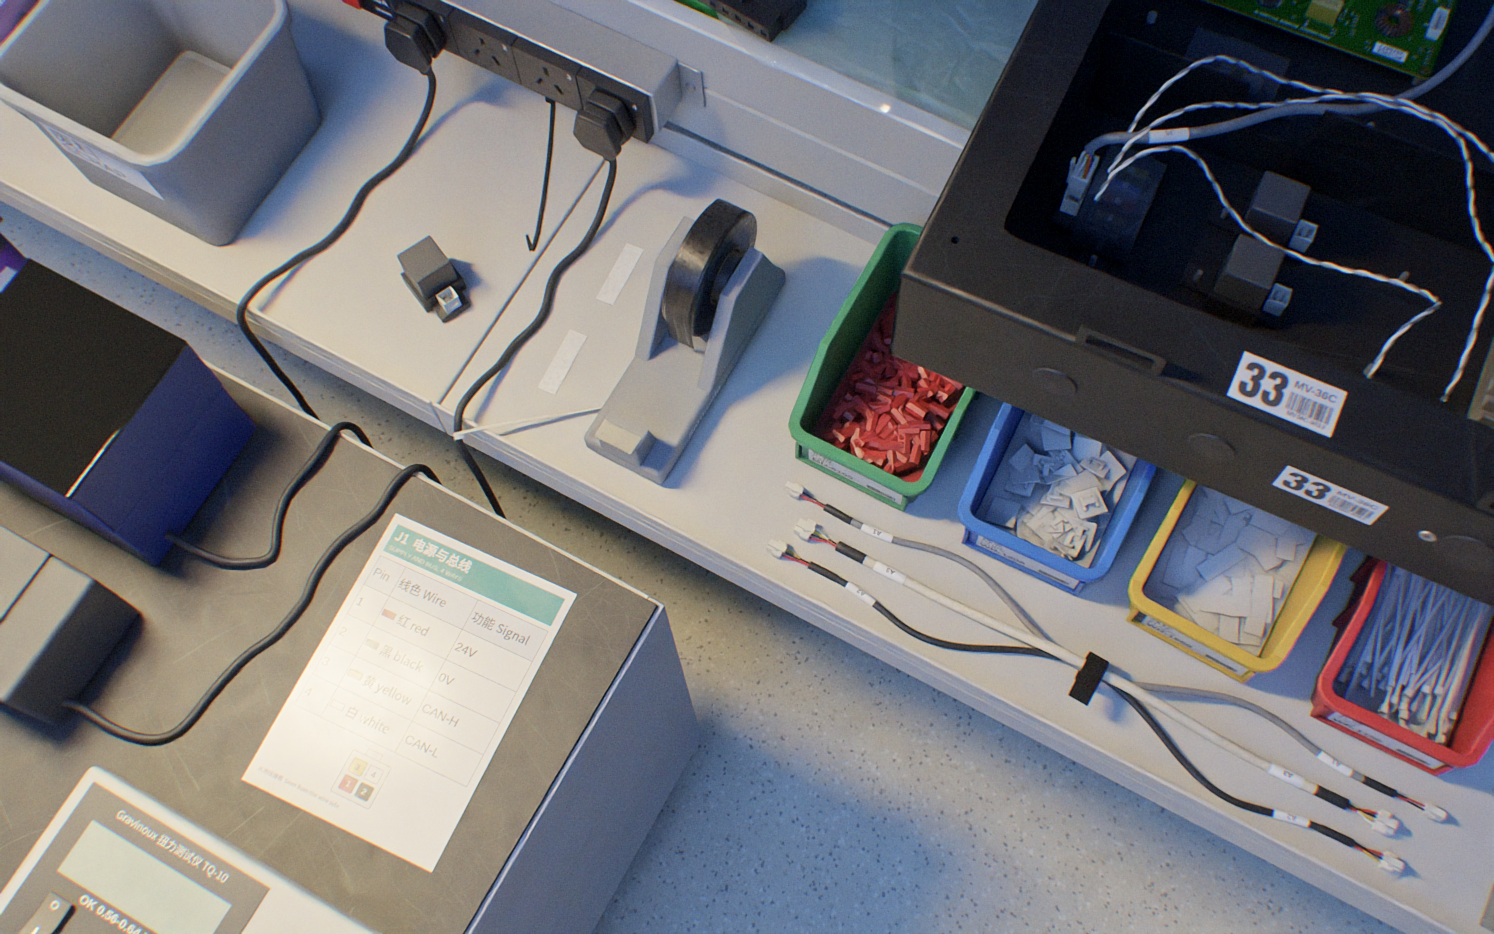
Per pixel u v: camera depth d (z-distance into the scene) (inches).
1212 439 31.10
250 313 42.25
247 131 41.23
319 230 43.44
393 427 68.68
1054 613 38.85
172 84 45.22
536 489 67.43
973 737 62.98
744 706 63.63
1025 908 60.40
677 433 39.95
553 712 40.51
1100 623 38.73
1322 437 29.47
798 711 63.52
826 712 63.48
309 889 38.90
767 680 64.03
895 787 62.27
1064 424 33.66
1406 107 34.24
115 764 40.19
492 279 42.75
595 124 39.49
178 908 36.83
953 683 38.48
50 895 36.79
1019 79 32.69
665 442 39.86
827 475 40.37
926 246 31.20
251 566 42.19
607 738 42.74
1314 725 37.66
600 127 39.48
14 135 44.83
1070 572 37.53
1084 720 37.81
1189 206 35.88
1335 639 38.11
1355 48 36.93
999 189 31.67
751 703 63.68
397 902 38.75
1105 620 38.76
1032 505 39.54
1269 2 37.18
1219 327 30.39
